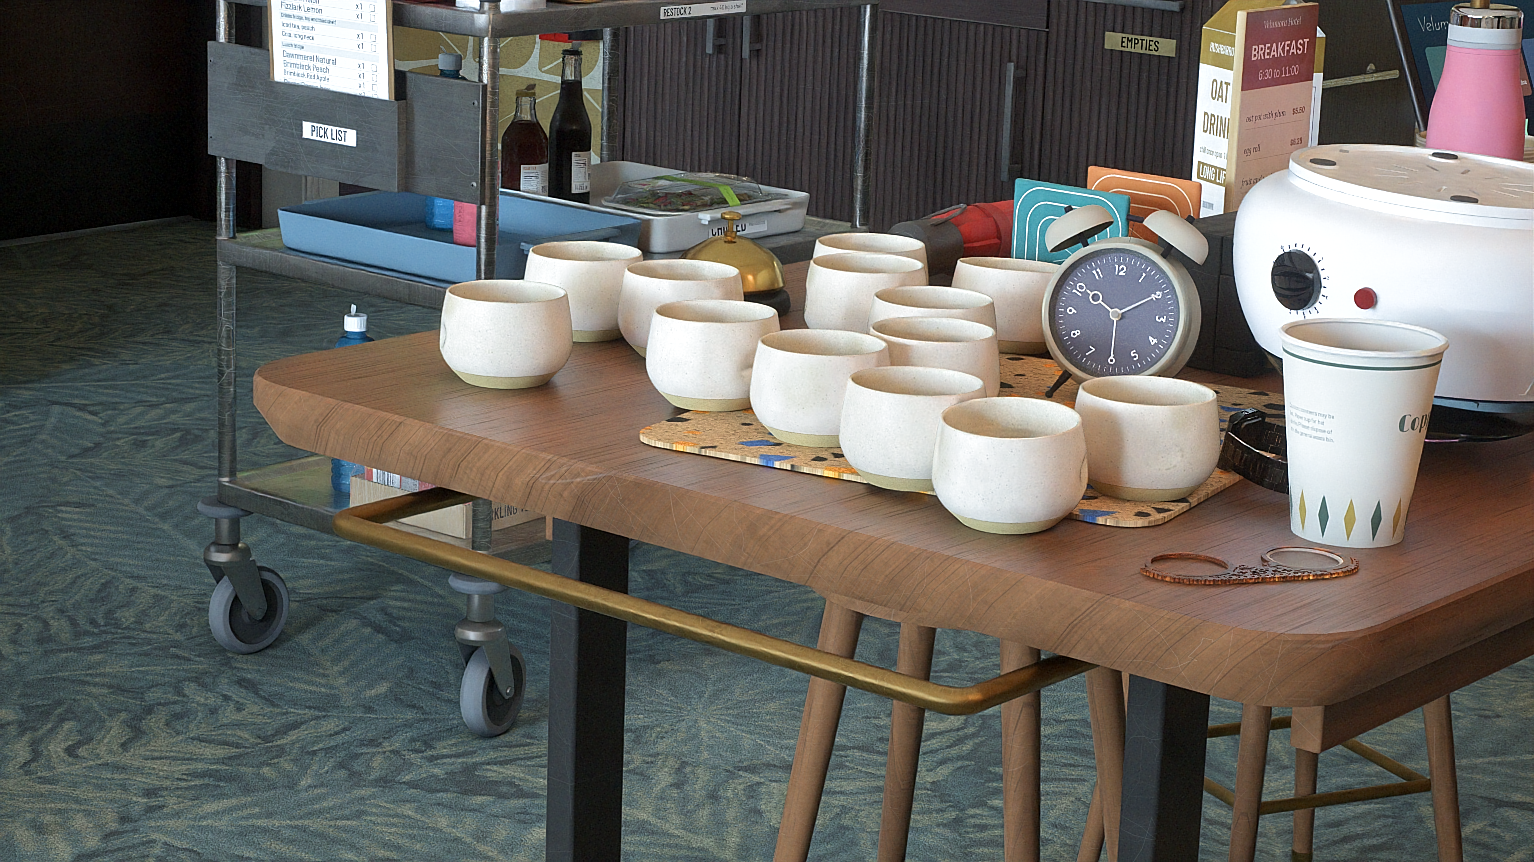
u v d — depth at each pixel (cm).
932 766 397.6
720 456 180.9
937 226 233.5
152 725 401.8
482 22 377.5
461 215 396.7
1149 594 157.2
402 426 187.9
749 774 392.2
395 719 407.5
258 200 747.1
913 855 367.4
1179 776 174.5
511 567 175.7
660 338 189.7
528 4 387.8
